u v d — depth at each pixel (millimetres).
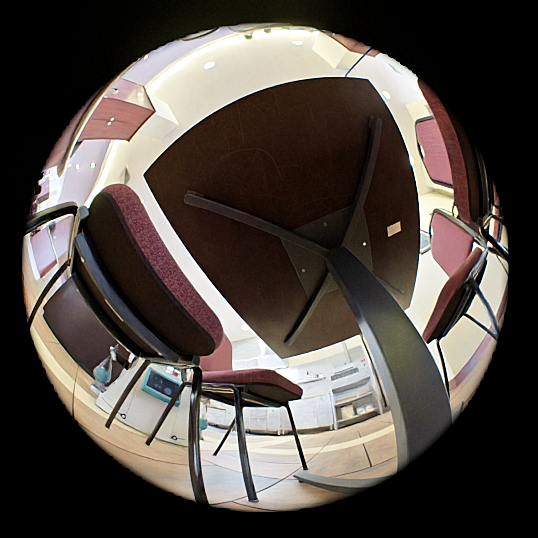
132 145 1503
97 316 211
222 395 502
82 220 99
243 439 188
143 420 276
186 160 340
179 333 228
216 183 383
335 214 411
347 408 1751
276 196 401
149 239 164
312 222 430
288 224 443
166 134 1535
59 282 1090
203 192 396
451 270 376
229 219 440
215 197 405
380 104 173
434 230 490
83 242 113
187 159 339
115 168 1683
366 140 277
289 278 542
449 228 334
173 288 190
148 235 163
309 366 3466
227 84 1100
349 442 414
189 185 383
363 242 449
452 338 335
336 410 2044
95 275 134
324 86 187
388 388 124
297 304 606
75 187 1350
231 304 620
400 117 961
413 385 81
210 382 414
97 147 1029
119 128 572
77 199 1603
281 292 576
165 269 182
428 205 1466
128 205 132
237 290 579
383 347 160
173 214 429
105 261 156
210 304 3486
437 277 738
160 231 2551
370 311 224
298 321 663
